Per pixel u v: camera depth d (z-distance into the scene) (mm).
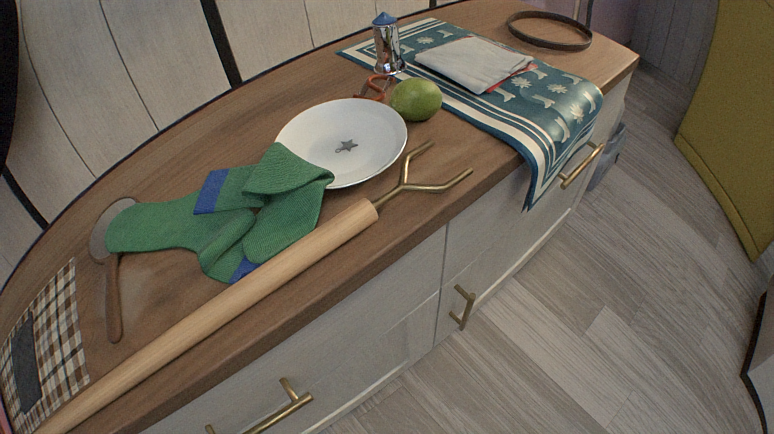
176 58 436
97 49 322
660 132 1360
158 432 266
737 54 652
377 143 407
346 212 323
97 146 413
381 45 476
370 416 781
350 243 331
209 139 462
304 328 327
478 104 448
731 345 664
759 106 621
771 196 652
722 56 763
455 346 882
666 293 869
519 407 753
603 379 753
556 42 540
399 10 656
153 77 426
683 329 776
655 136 1342
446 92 471
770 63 423
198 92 501
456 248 460
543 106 431
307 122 432
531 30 619
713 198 1074
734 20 562
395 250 336
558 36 603
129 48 365
